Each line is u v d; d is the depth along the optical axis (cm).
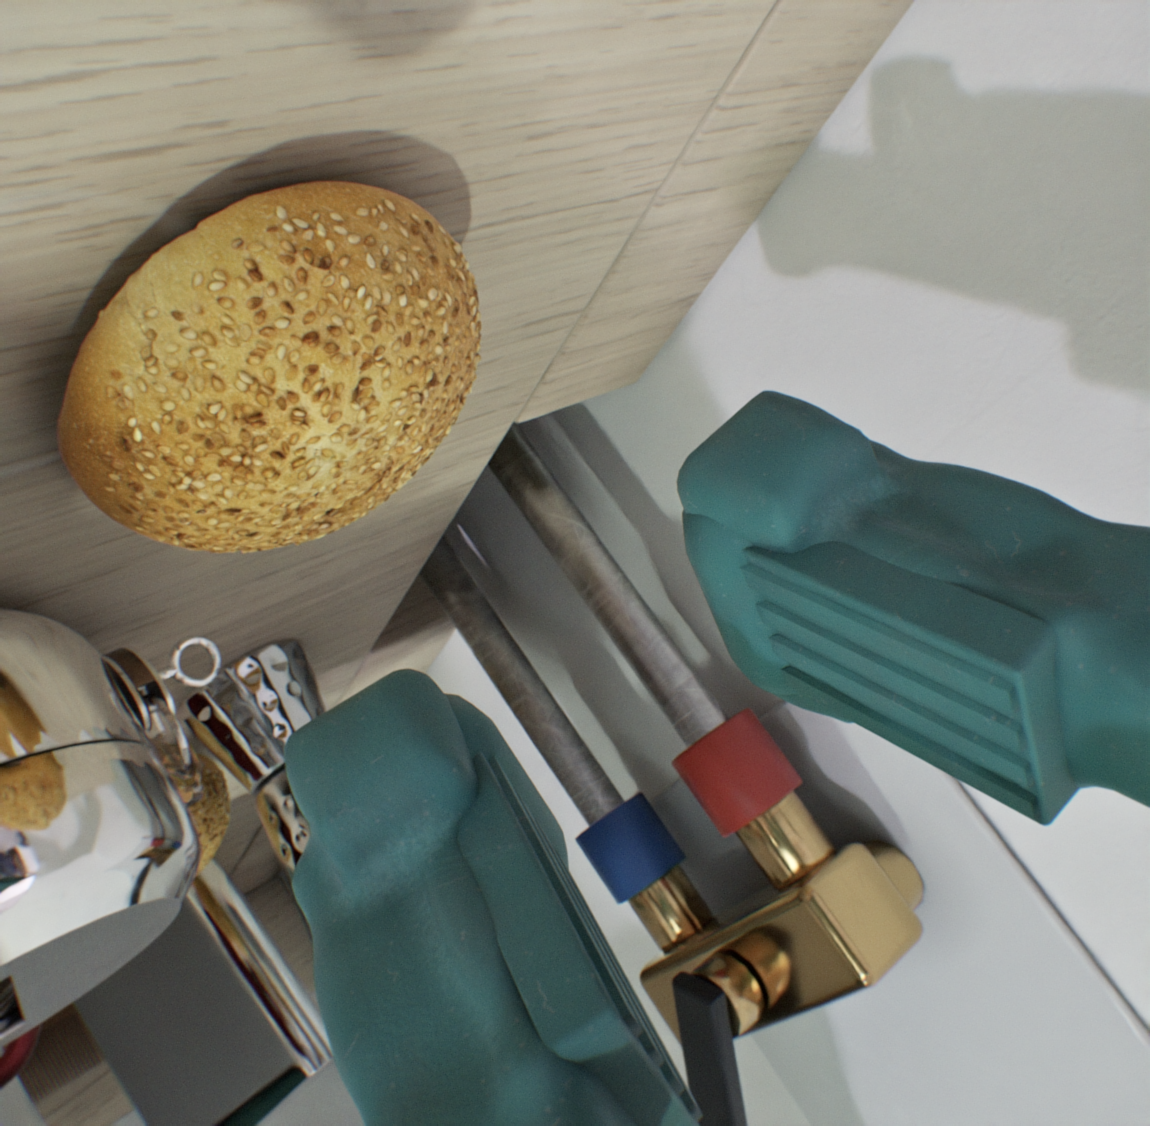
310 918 10.1
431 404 18.8
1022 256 25.4
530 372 29.3
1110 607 9.1
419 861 9.7
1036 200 24.8
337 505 19.5
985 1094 33.9
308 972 68.9
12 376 17.6
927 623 9.6
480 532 43.9
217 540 18.9
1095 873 29.3
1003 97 24.6
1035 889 30.4
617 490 37.5
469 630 40.1
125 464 17.4
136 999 46.8
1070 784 10.1
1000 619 9.3
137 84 14.4
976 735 10.0
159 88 14.7
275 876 71.0
